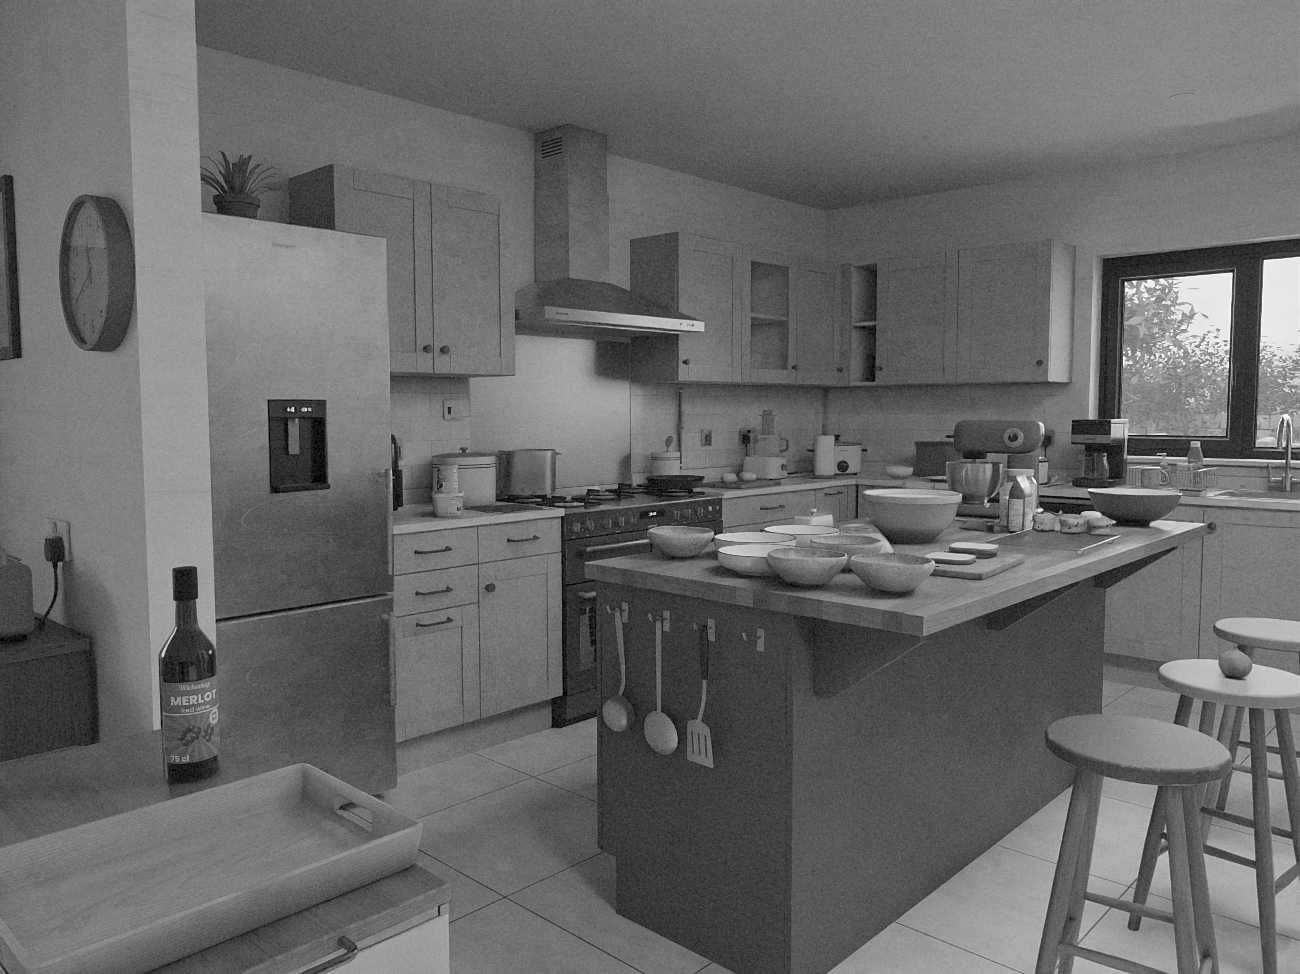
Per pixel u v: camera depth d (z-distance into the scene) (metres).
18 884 1.056
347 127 3.760
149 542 1.787
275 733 2.916
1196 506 4.273
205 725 1.373
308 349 2.936
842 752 2.243
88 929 0.969
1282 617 4.077
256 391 2.825
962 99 3.952
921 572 2.011
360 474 3.082
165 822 1.170
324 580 3.009
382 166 3.878
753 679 2.159
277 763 2.925
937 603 1.960
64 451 2.088
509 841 2.928
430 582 3.423
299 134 3.621
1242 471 4.662
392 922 1.022
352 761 3.109
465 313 3.811
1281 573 4.072
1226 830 2.993
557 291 4.082
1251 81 3.741
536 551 3.772
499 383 4.348
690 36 3.277
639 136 4.480
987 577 2.244
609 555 4.035
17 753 1.903
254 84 3.490
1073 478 4.868
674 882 2.359
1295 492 4.464
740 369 5.083
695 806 2.298
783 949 2.140
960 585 2.158
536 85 3.770
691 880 2.320
